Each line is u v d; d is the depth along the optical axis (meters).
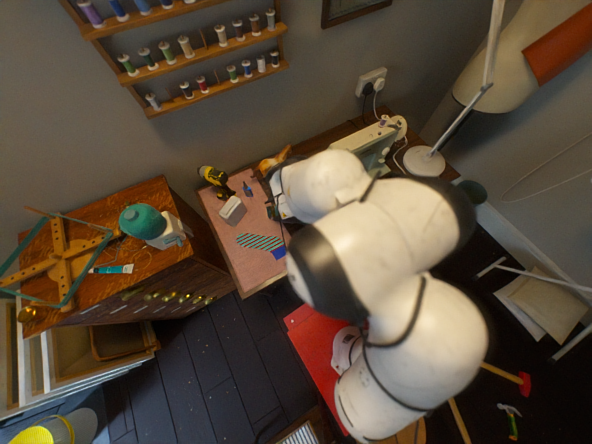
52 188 0.693
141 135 0.694
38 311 0.605
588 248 1.225
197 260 0.793
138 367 1.363
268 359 1.366
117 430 1.243
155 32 0.518
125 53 0.521
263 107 0.836
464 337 0.168
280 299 1.508
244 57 0.658
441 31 0.986
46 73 0.486
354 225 0.190
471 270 1.565
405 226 0.186
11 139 0.548
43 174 0.648
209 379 1.330
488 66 0.642
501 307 1.463
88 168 0.697
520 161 1.305
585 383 1.292
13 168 0.599
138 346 1.293
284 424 1.238
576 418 1.230
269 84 0.771
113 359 1.101
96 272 0.662
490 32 0.603
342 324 0.722
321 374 0.667
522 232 1.482
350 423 0.331
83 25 0.445
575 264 1.312
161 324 1.459
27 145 0.573
